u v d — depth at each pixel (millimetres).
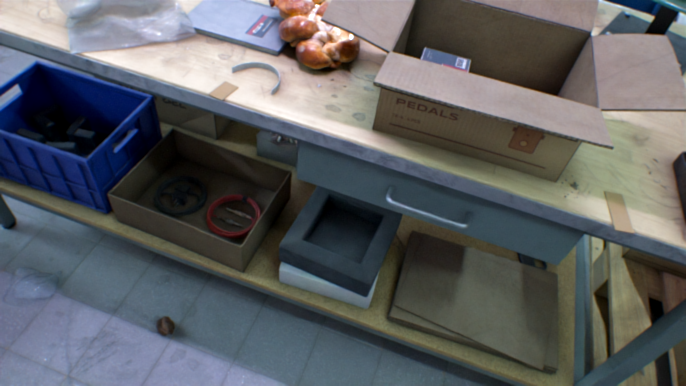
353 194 892
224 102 814
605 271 1643
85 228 1641
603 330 1592
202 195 1434
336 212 1355
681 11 954
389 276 1353
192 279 1563
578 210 739
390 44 715
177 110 1586
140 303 1487
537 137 726
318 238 1289
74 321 1424
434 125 765
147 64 851
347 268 1188
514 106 625
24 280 1490
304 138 812
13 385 1288
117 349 1386
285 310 1530
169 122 1641
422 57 848
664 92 669
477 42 881
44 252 1562
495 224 828
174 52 883
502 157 772
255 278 1298
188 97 833
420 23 889
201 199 1420
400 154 774
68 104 1540
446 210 842
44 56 880
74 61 863
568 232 787
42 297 1461
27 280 1491
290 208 1471
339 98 851
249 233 1249
